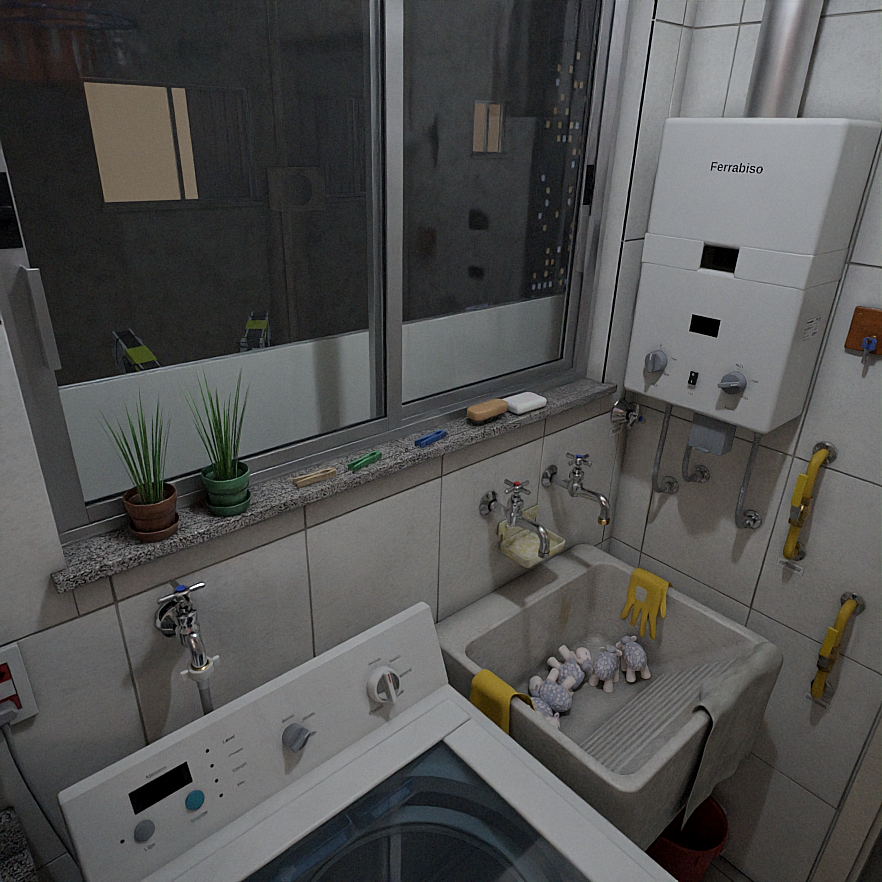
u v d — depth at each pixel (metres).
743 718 1.380
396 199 1.074
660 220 1.319
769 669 1.356
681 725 1.223
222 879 0.876
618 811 1.107
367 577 1.248
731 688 1.287
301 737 1.015
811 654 1.503
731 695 1.274
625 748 1.258
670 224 1.305
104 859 0.869
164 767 0.919
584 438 1.588
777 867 1.728
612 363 1.558
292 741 1.016
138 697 1.003
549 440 1.493
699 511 1.622
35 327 0.793
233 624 1.075
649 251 1.354
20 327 0.785
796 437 1.399
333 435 1.153
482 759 1.055
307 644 1.203
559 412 1.438
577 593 1.645
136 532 0.906
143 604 0.954
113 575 0.908
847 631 1.427
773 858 1.730
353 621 1.263
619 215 1.417
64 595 0.872
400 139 1.041
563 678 1.578
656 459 1.580
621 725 1.402
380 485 1.188
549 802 0.990
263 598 1.098
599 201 1.440
